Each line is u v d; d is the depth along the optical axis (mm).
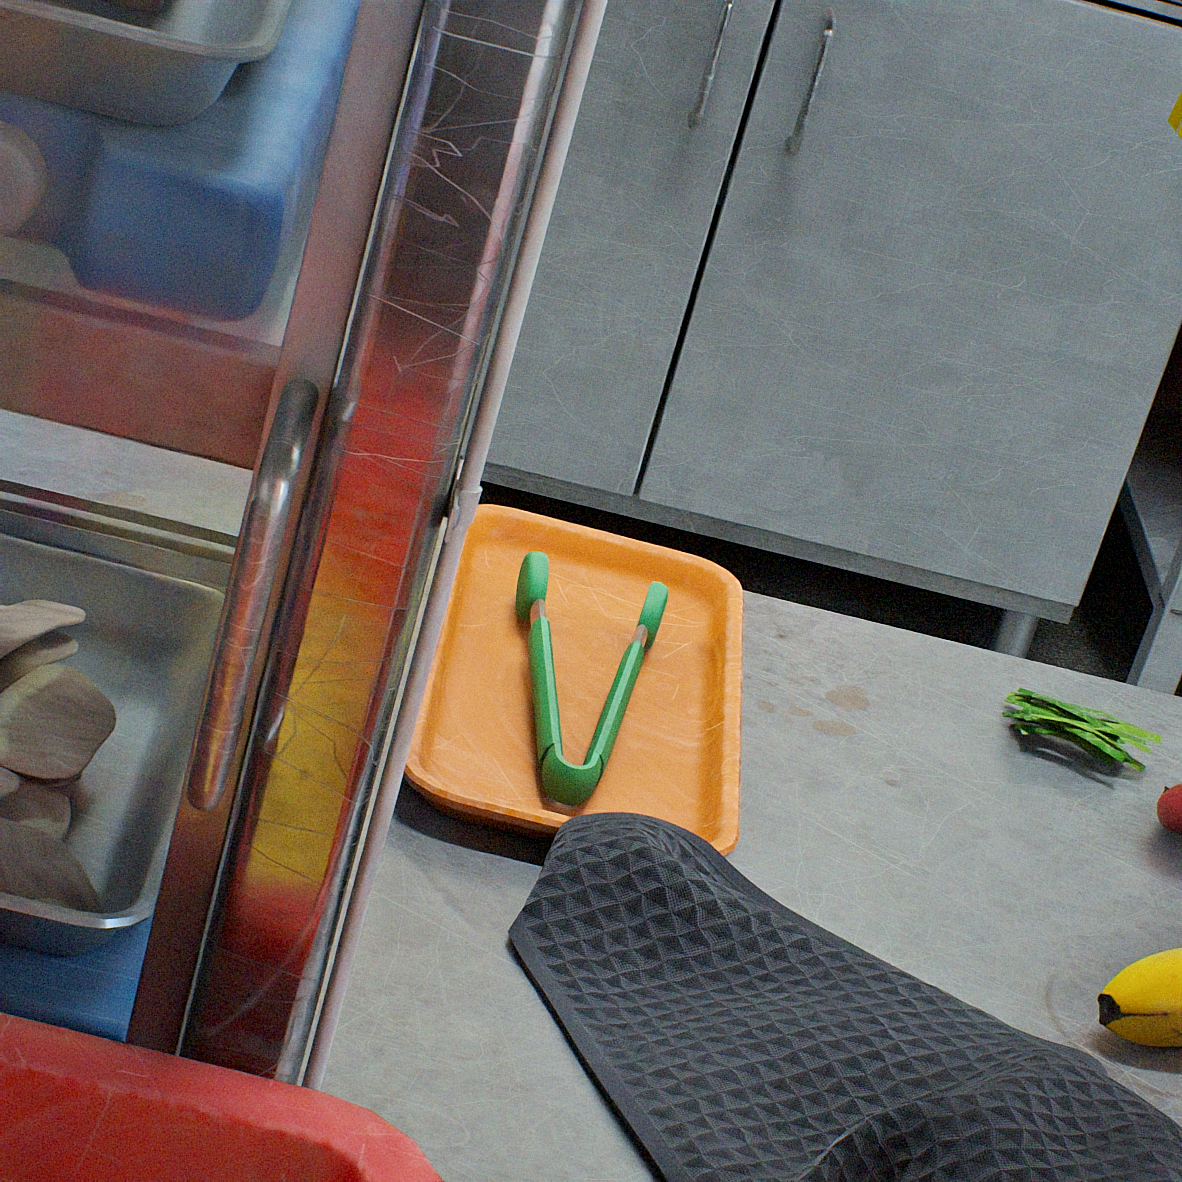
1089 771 1304
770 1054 1010
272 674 735
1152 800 1295
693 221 2694
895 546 2834
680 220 2694
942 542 2831
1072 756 1312
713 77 2598
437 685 1193
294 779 744
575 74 676
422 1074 981
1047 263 2709
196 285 735
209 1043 778
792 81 2637
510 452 2795
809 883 1156
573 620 1297
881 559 2862
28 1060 721
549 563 1339
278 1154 726
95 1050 731
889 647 1361
